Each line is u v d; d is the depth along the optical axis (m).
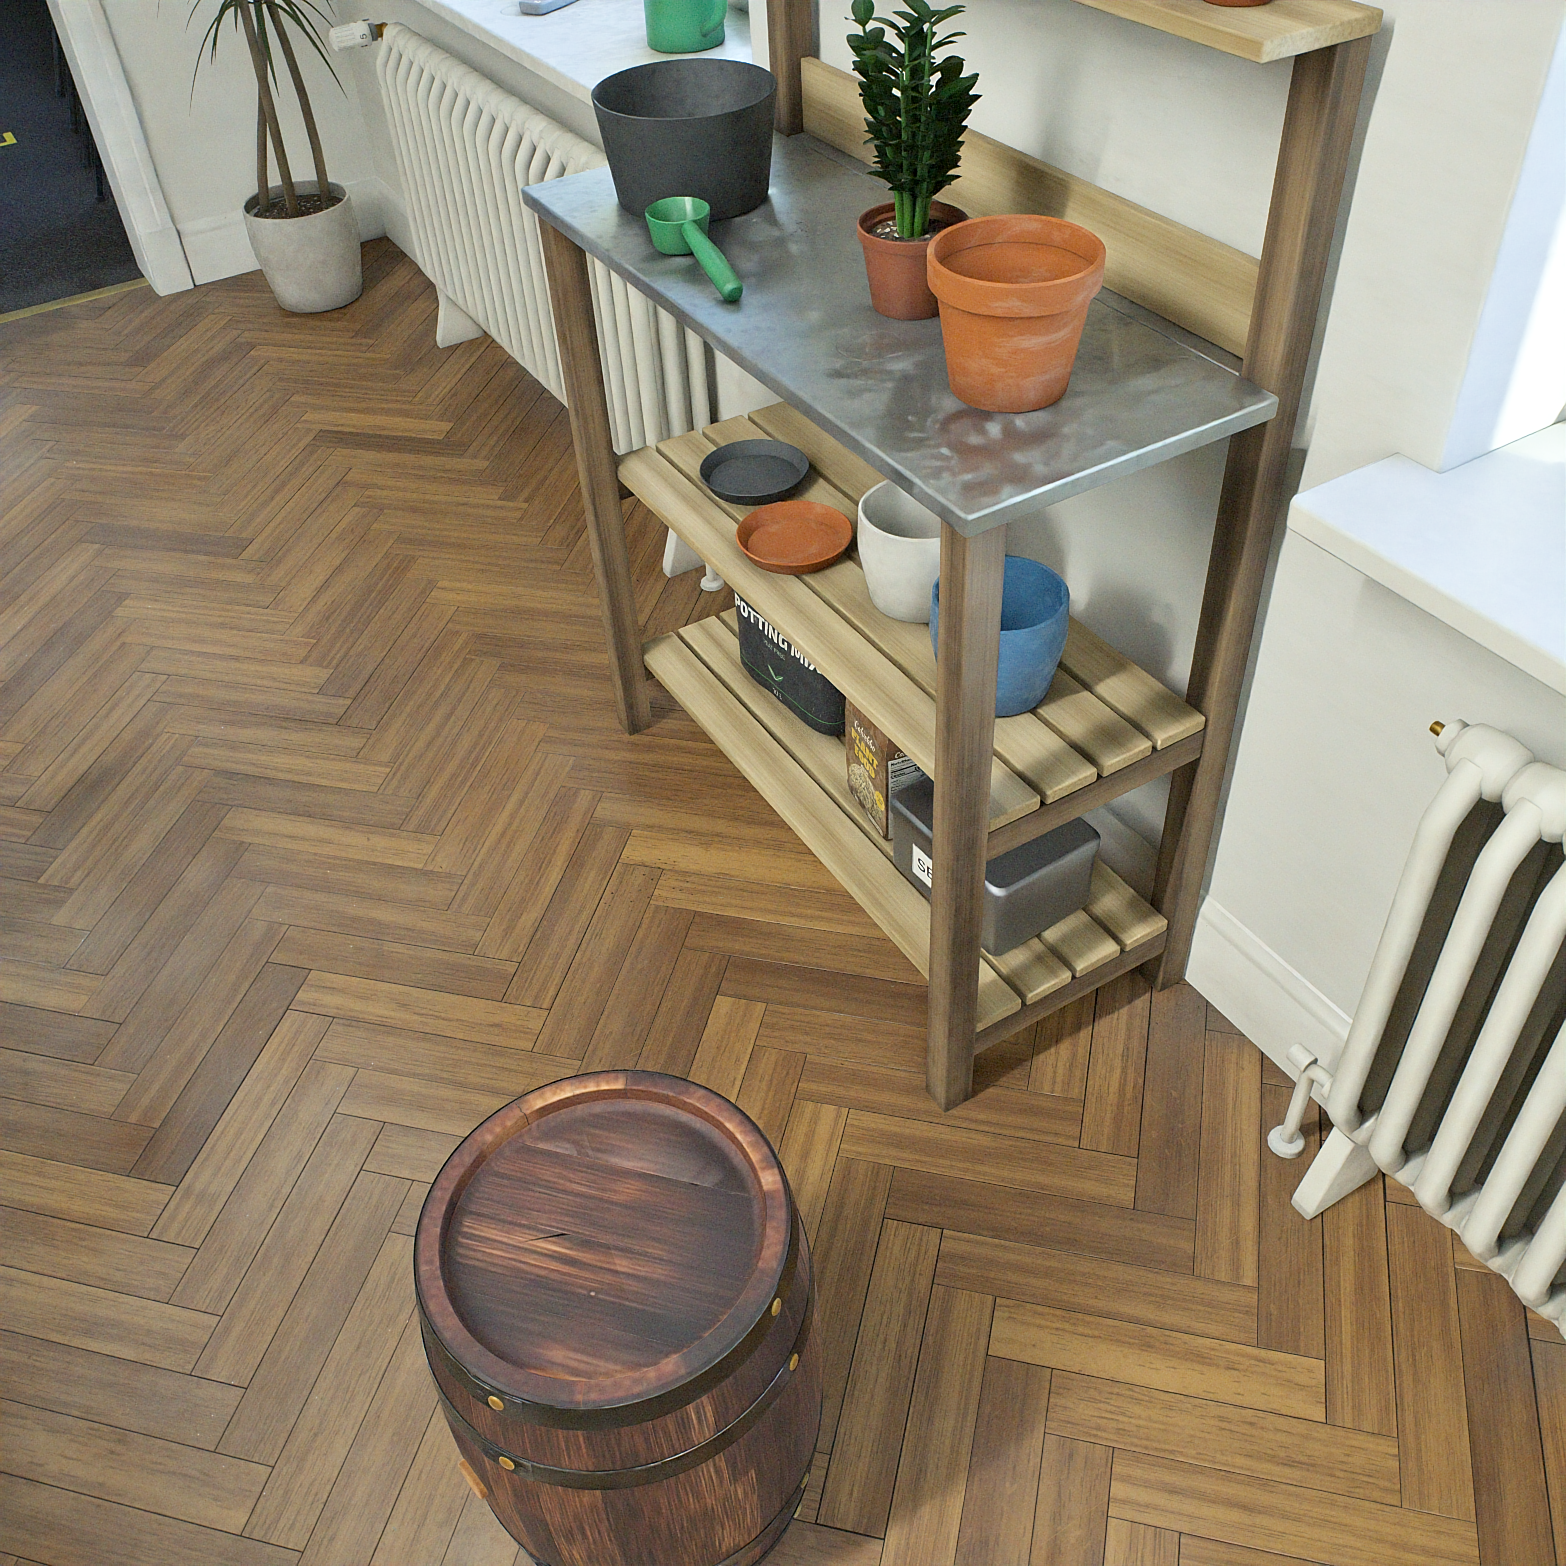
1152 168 1.456
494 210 2.752
